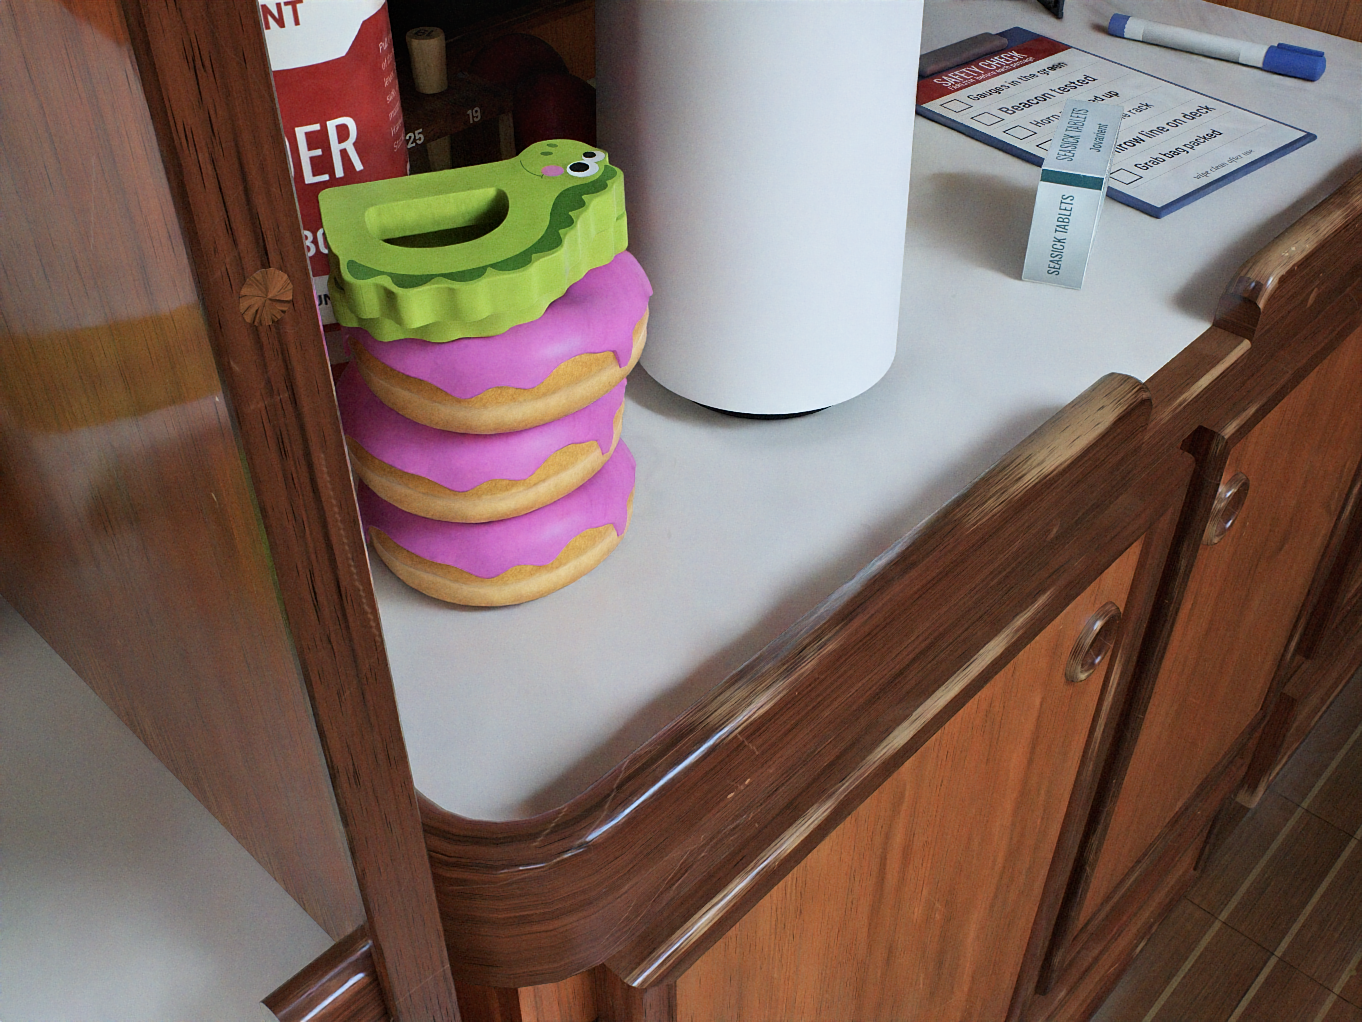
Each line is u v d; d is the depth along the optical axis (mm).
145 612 375
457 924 382
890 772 517
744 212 500
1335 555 1057
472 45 779
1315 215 647
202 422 271
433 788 423
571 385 424
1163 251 684
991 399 584
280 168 218
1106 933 1085
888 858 585
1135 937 1221
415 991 362
